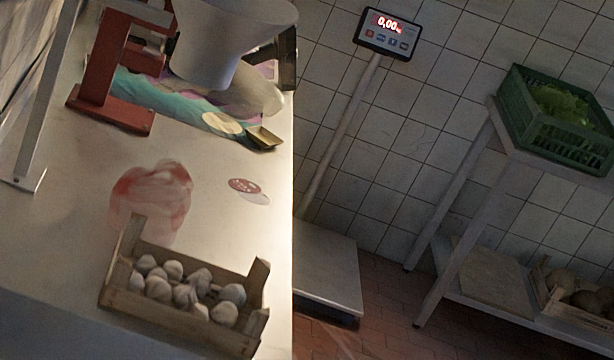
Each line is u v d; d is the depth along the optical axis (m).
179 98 2.818
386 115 4.134
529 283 4.222
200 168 2.499
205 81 1.955
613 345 3.999
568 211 4.232
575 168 3.588
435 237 4.299
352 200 4.352
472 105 4.060
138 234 2.017
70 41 2.912
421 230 4.377
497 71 3.975
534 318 3.936
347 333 3.850
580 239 4.288
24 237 1.992
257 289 2.017
